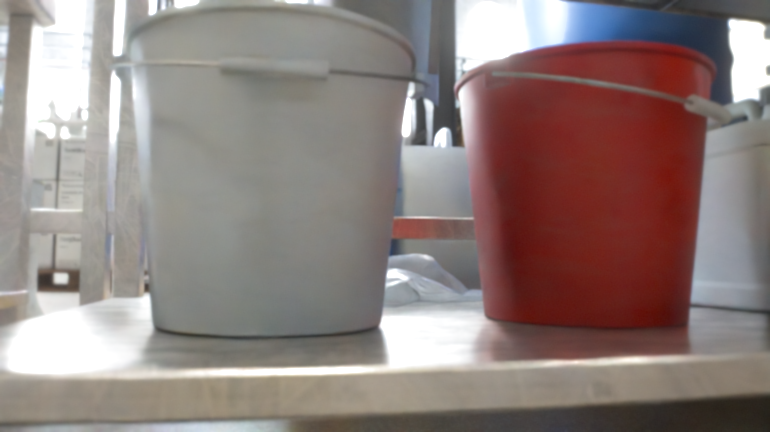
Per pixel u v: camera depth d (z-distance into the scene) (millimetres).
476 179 638
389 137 528
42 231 977
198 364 350
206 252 467
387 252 555
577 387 371
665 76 541
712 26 1414
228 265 464
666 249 550
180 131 471
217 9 454
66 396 318
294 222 468
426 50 1258
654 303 549
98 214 991
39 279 4415
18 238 836
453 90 7931
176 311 483
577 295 551
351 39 482
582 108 542
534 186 567
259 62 436
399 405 350
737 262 732
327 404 343
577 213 548
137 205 900
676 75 545
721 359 391
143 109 503
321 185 475
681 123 551
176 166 475
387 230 545
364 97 495
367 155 503
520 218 579
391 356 387
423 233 1093
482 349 420
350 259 496
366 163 503
